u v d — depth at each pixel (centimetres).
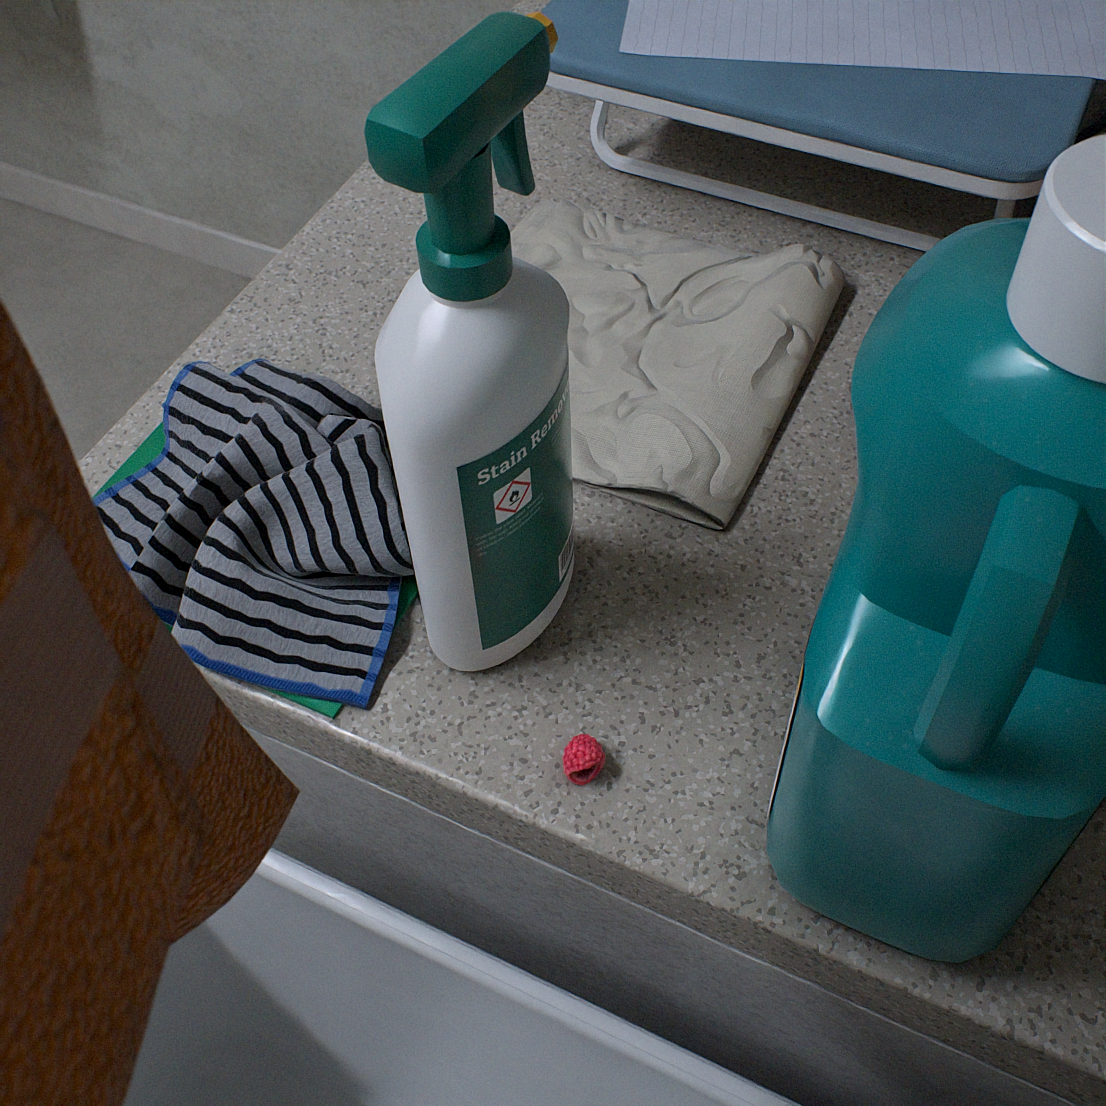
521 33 37.2
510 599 50.9
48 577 17.1
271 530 55.6
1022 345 32.5
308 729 53.7
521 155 40.2
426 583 49.3
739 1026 56.8
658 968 56.0
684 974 55.0
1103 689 36.1
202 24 175.9
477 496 44.9
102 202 216.4
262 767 31.3
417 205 75.4
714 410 61.4
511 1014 53.9
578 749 50.1
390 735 52.5
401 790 54.1
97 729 19.1
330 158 184.2
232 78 181.1
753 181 75.9
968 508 33.2
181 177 203.3
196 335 204.7
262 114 183.8
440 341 40.9
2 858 17.1
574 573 57.6
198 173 200.6
